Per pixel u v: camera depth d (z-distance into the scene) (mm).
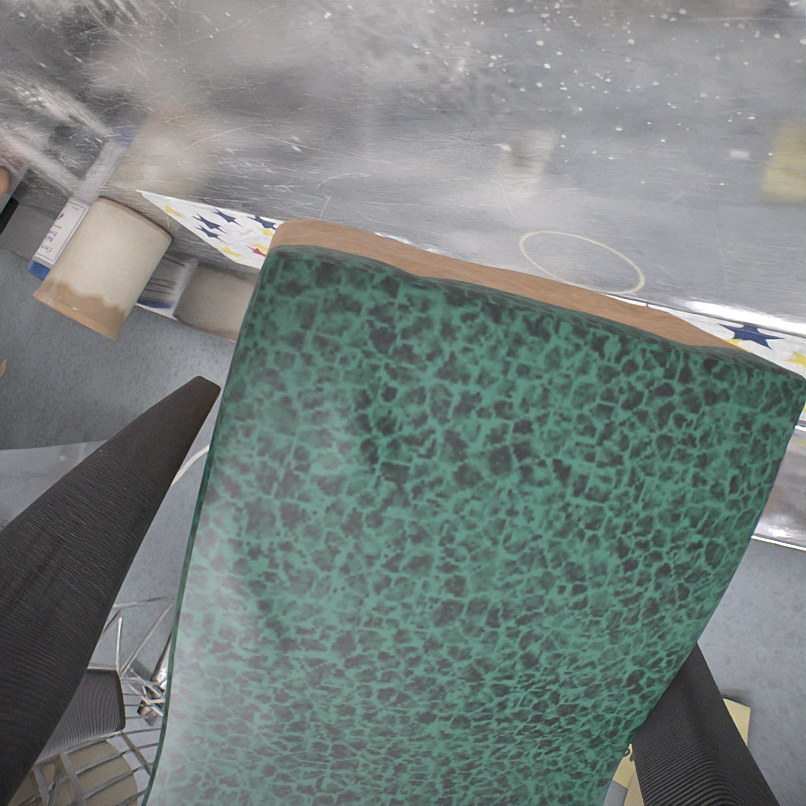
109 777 546
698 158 279
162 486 79
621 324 90
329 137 415
